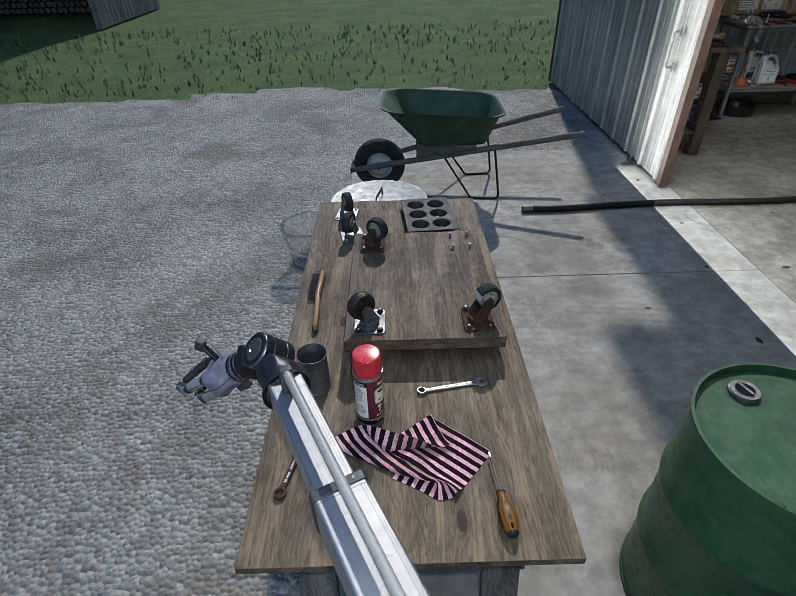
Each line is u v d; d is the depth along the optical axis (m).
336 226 1.957
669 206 3.628
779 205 3.603
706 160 4.294
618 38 4.464
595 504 1.796
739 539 1.109
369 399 1.122
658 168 3.880
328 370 1.251
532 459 1.091
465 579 1.601
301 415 0.779
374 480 1.059
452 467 1.079
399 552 0.598
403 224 1.958
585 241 3.261
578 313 2.668
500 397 1.236
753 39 5.202
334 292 1.605
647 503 1.447
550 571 1.615
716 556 1.167
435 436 1.143
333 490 0.663
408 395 1.248
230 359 0.958
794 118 5.120
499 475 1.062
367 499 0.654
